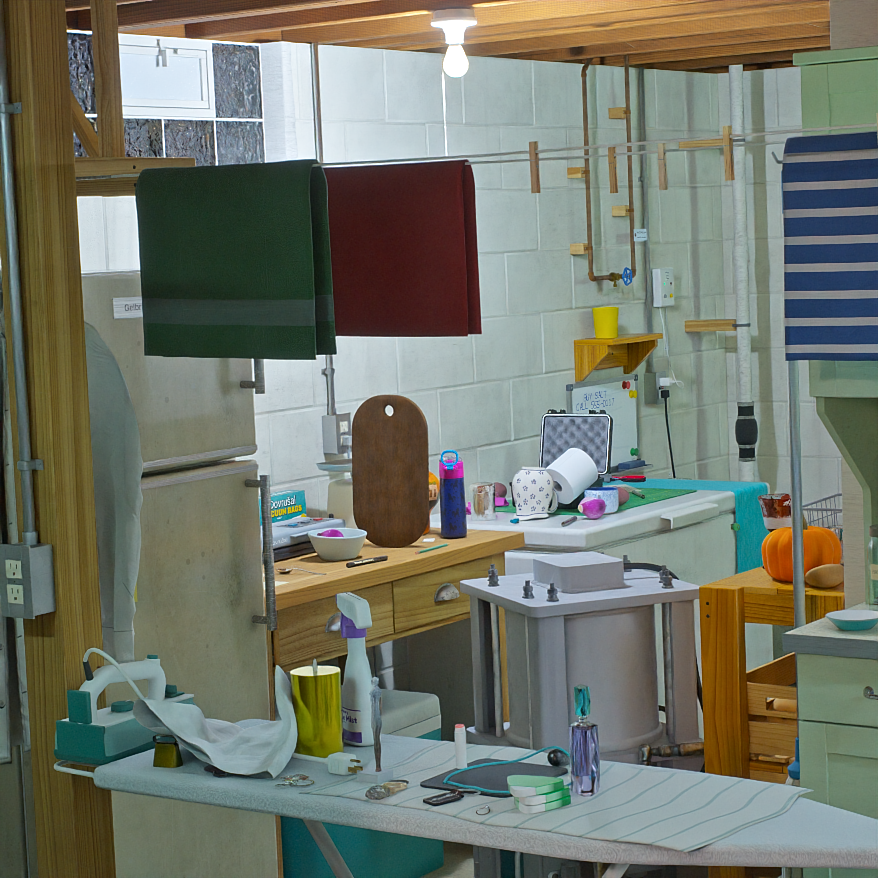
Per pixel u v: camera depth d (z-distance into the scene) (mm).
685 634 4937
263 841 4824
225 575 4702
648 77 7622
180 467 4674
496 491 6519
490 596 4997
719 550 6511
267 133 6034
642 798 2939
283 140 6004
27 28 3326
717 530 6499
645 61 7342
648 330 7629
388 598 5415
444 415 6646
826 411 4132
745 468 7791
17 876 4327
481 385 6807
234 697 4734
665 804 2903
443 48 6813
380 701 3093
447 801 2948
